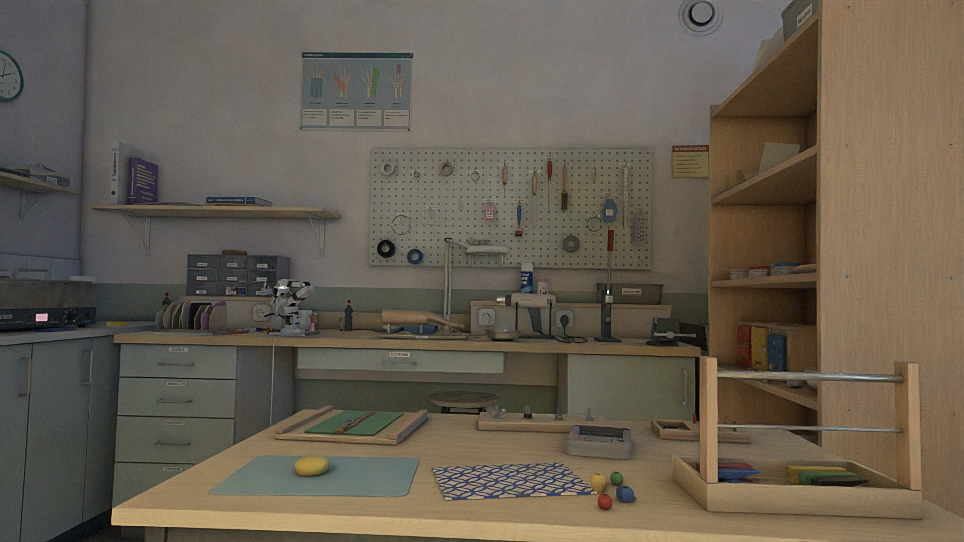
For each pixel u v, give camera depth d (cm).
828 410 150.6
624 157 315.4
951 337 149.3
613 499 93.9
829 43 154.1
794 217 238.3
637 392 246.0
